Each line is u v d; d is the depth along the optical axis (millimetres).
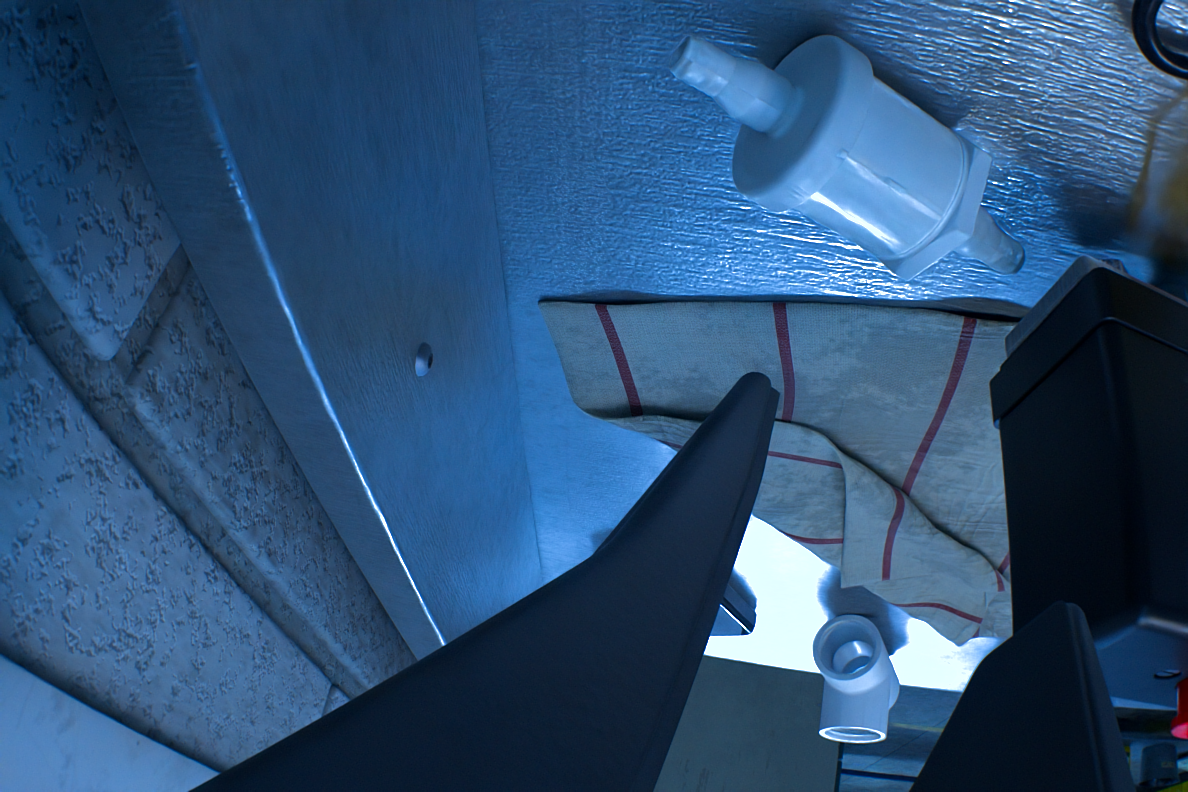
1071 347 196
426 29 179
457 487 284
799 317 284
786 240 258
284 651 276
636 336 311
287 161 132
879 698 483
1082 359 191
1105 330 184
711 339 304
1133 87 182
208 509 224
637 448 379
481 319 278
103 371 168
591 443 384
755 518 413
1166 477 165
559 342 323
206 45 101
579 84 225
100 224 152
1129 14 166
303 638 304
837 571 446
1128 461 166
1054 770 59
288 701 284
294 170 135
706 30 203
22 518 140
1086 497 176
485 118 241
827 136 175
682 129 231
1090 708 61
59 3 122
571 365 333
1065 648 67
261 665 259
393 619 289
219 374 212
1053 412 199
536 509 452
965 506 365
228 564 239
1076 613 71
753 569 463
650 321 301
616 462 393
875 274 262
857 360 297
